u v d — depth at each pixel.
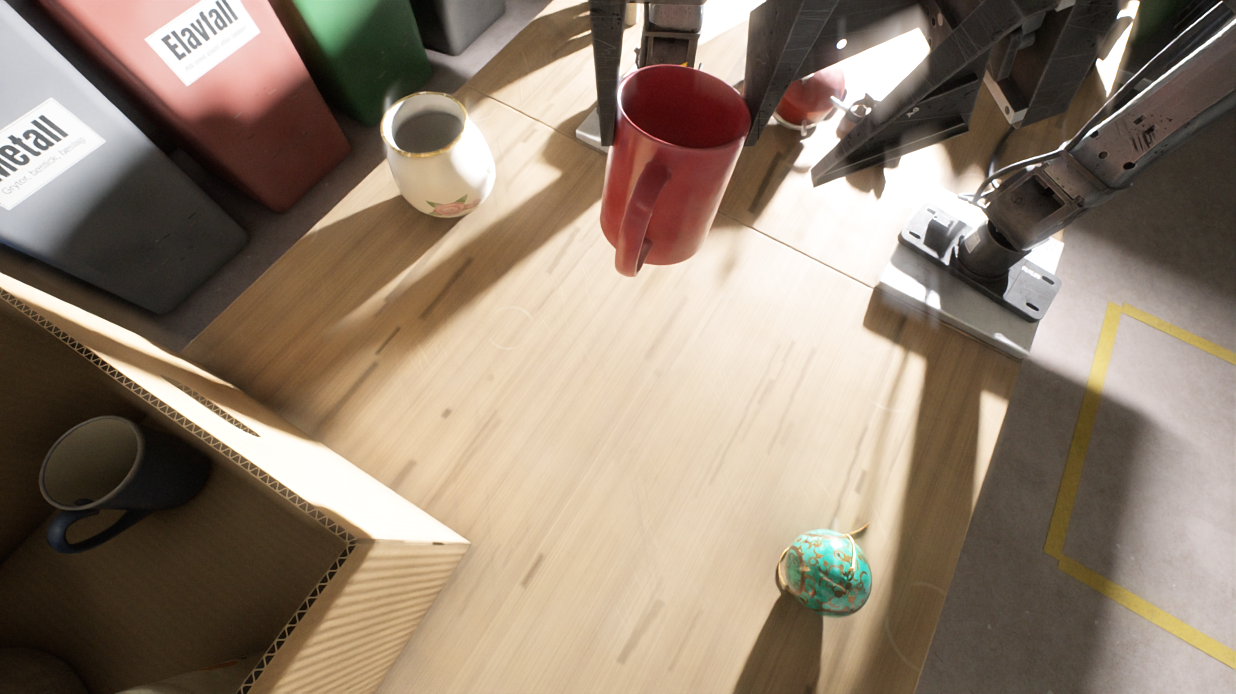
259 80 1.430
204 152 1.499
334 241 0.633
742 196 0.672
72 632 0.456
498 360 0.574
